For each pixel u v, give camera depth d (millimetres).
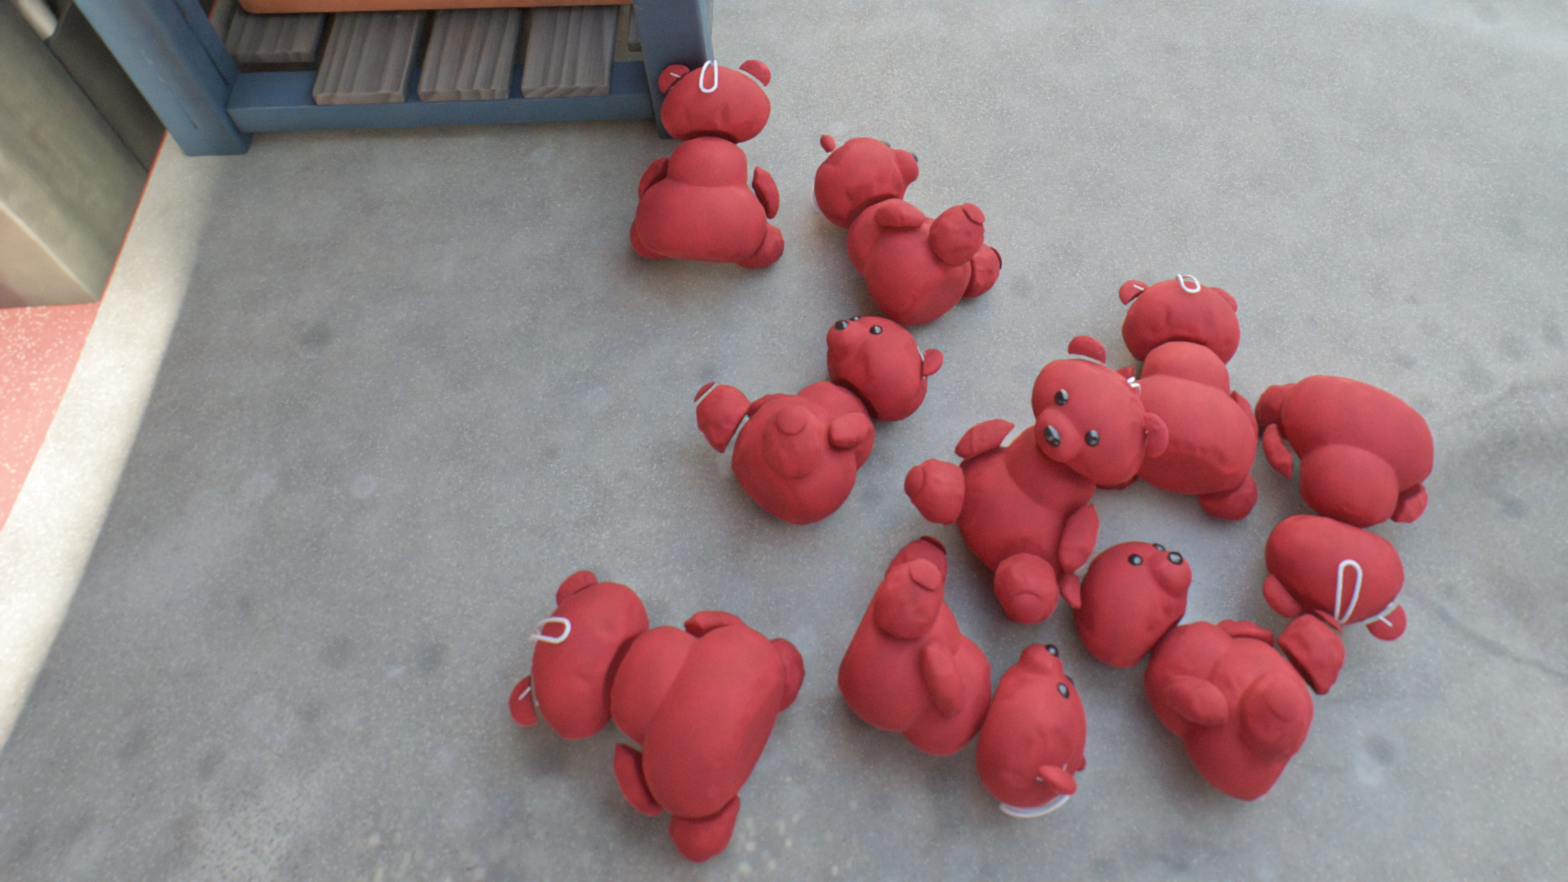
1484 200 1072
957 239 900
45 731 800
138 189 1027
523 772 784
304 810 772
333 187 1044
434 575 854
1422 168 1091
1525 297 1014
